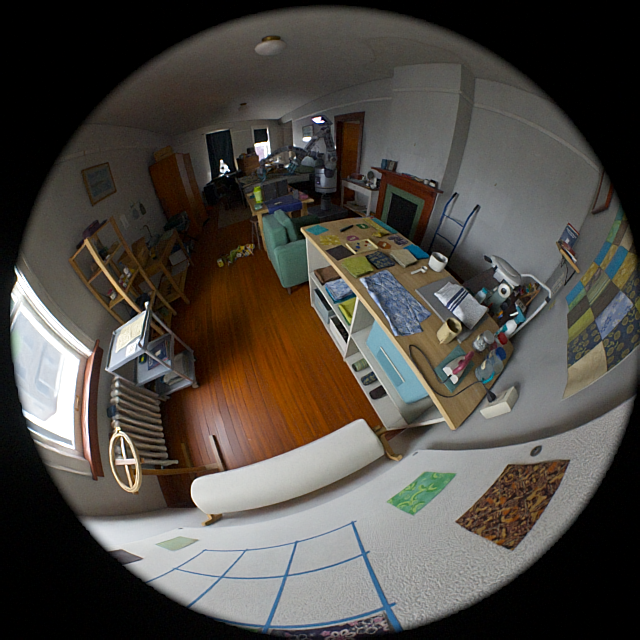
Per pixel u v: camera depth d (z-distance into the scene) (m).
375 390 1.245
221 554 0.119
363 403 1.325
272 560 0.124
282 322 1.754
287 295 1.960
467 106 0.492
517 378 0.390
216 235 2.935
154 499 0.451
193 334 1.647
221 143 3.331
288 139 5.326
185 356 1.303
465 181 1.271
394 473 0.409
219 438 1.100
